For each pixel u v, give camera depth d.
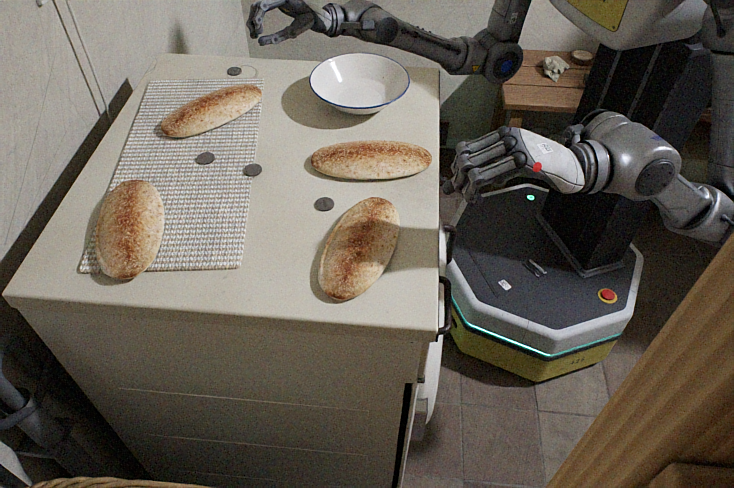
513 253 1.542
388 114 0.967
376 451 0.979
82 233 0.778
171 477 1.191
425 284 0.721
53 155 0.935
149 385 0.867
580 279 1.482
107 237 0.735
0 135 0.808
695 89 1.087
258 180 0.852
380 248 0.733
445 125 1.049
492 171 0.626
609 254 1.455
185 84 1.019
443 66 1.265
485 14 1.843
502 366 1.545
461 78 2.026
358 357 0.744
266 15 1.916
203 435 0.999
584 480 0.211
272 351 0.753
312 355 0.751
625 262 1.522
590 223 1.408
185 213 0.799
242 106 0.945
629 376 0.179
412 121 0.954
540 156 0.625
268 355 0.762
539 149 0.630
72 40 0.964
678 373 0.149
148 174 0.854
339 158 0.850
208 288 0.715
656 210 2.023
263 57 2.038
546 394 1.541
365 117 0.961
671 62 1.054
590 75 1.277
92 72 0.996
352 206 0.816
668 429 0.152
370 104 0.976
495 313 1.413
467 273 1.494
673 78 1.059
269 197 0.827
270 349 0.750
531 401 1.528
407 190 0.839
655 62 1.089
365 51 1.982
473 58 1.245
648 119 1.142
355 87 1.011
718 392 0.131
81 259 0.746
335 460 1.025
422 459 1.422
